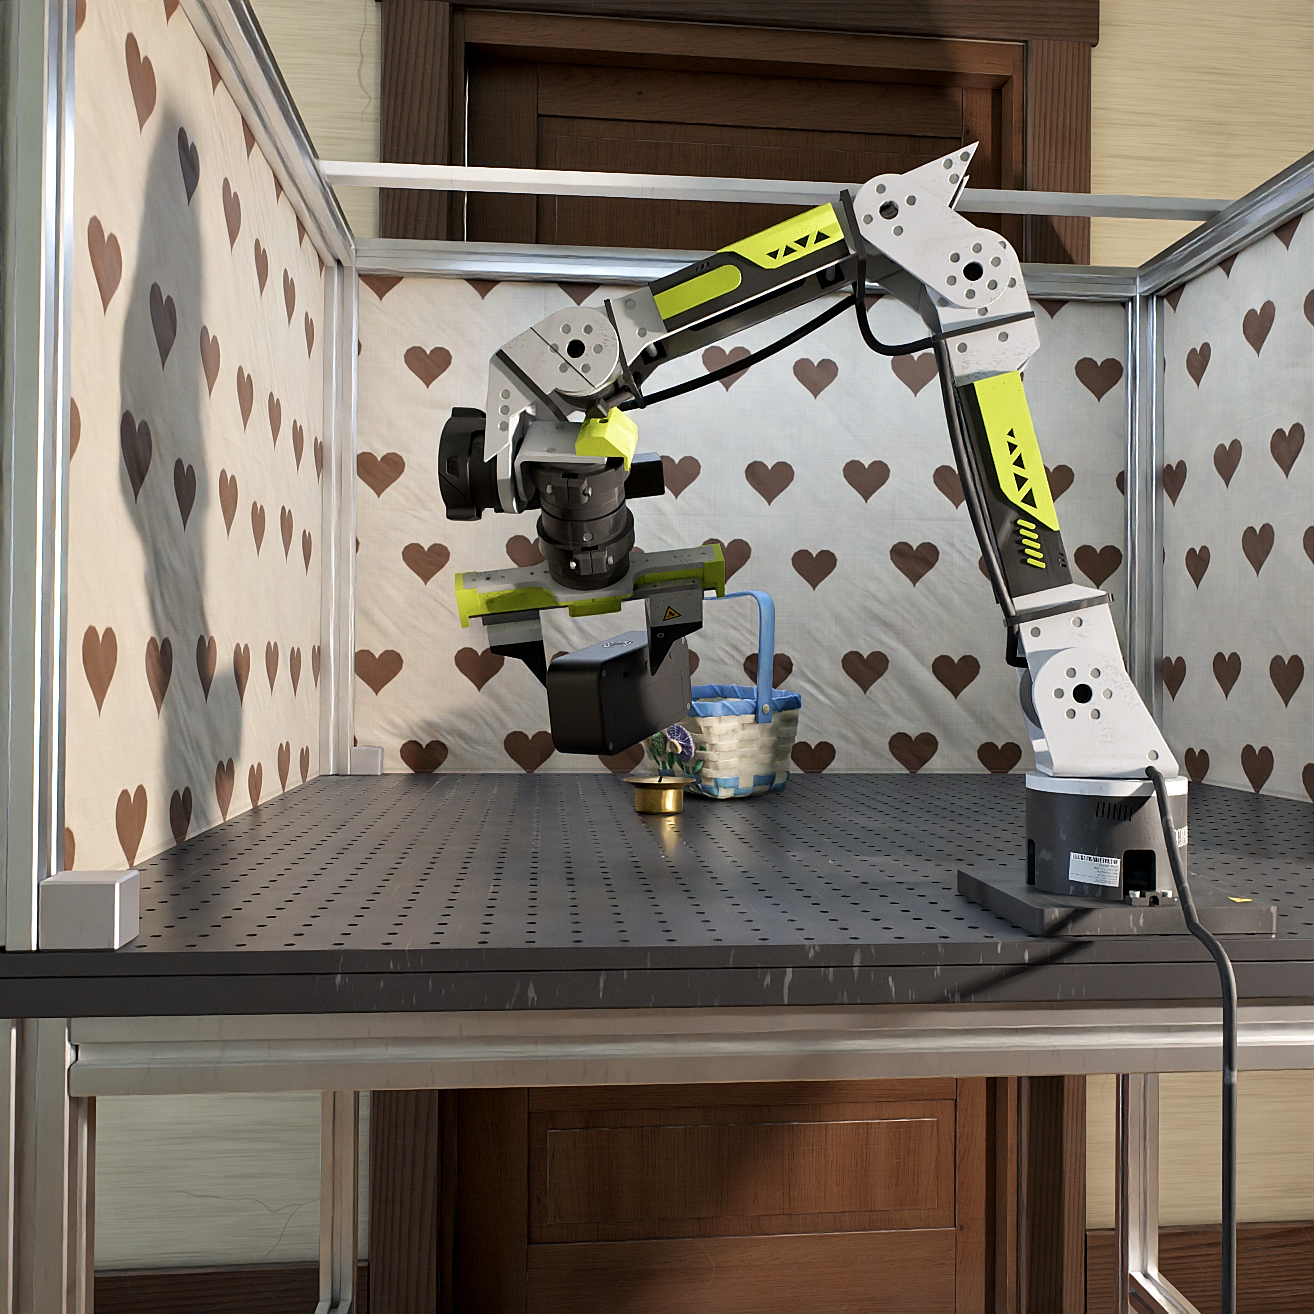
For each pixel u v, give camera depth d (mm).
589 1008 674
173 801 1024
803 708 1782
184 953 653
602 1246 1994
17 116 651
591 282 1753
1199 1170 2039
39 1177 656
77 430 807
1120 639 1824
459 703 1739
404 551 1734
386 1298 1881
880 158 2062
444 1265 1909
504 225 1993
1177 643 1748
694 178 1515
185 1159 1869
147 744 955
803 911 774
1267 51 2069
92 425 834
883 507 1795
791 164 2046
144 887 838
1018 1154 2007
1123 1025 711
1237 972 705
